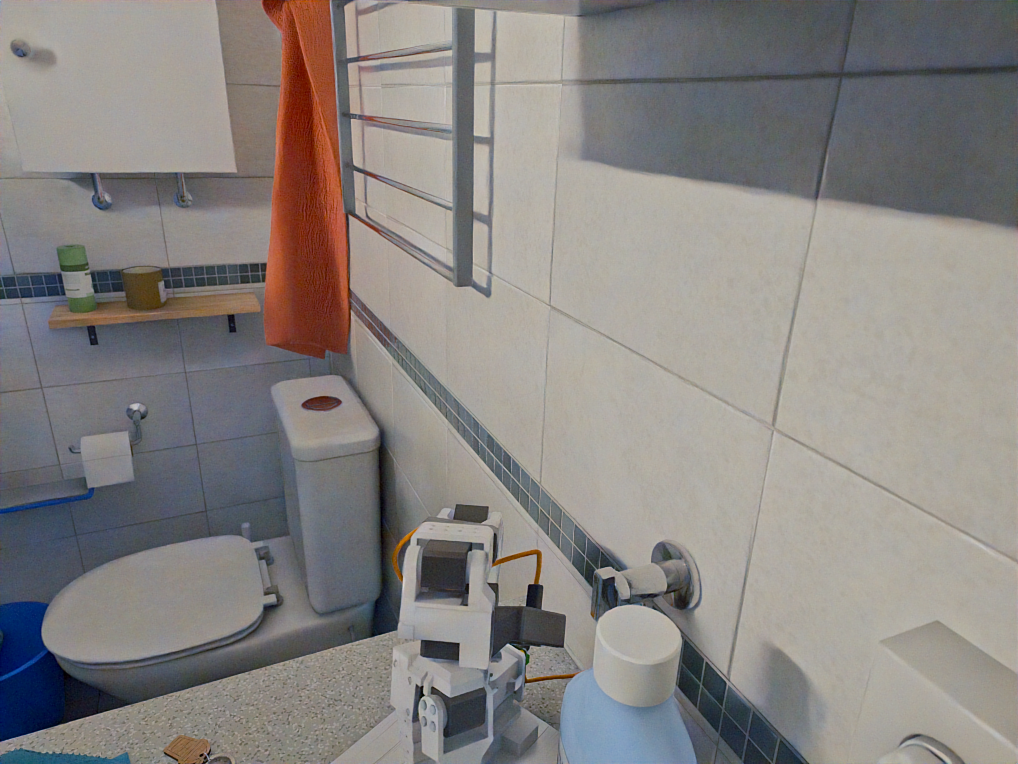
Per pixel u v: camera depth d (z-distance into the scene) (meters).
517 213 0.732
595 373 0.629
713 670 0.529
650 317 0.543
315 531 1.406
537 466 0.768
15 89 1.339
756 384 0.449
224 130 1.498
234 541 1.673
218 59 1.451
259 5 1.569
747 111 0.427
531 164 0.690
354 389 1.650
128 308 1.603
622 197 0.556
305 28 1.288
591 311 0.622
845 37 0.362
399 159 1.086
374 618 1.792
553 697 0.692
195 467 1.869
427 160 0.969
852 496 0.393
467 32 0.709
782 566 0.449
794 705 0.456
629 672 0.393
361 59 1.062
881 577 0.383
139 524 1.862
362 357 1.523
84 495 1.657
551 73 0.634
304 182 1.489
